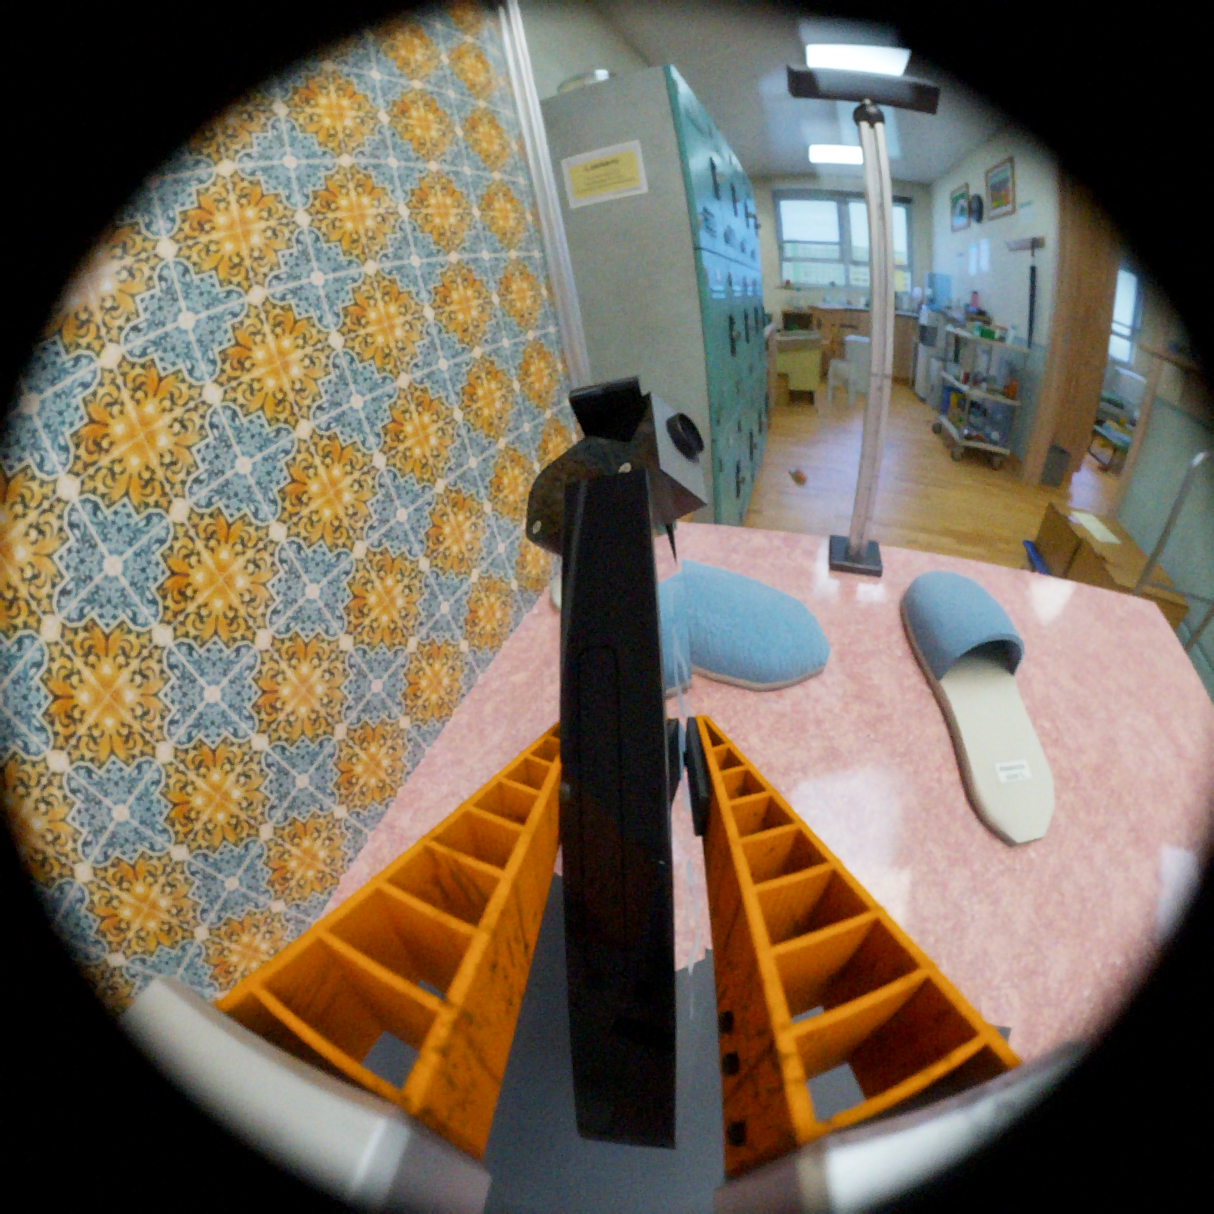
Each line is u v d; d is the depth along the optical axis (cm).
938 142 139.4
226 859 16.4
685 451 10.4
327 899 23.4
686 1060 6.0
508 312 33.0
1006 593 35.8
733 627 32.6
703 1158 10.2
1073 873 15.2
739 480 147.3
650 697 7.5
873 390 31.0
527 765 7.7
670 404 108.2
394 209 18.9
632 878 6.4
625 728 7.4
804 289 401.9
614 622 8.1
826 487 211.5
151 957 10.0
